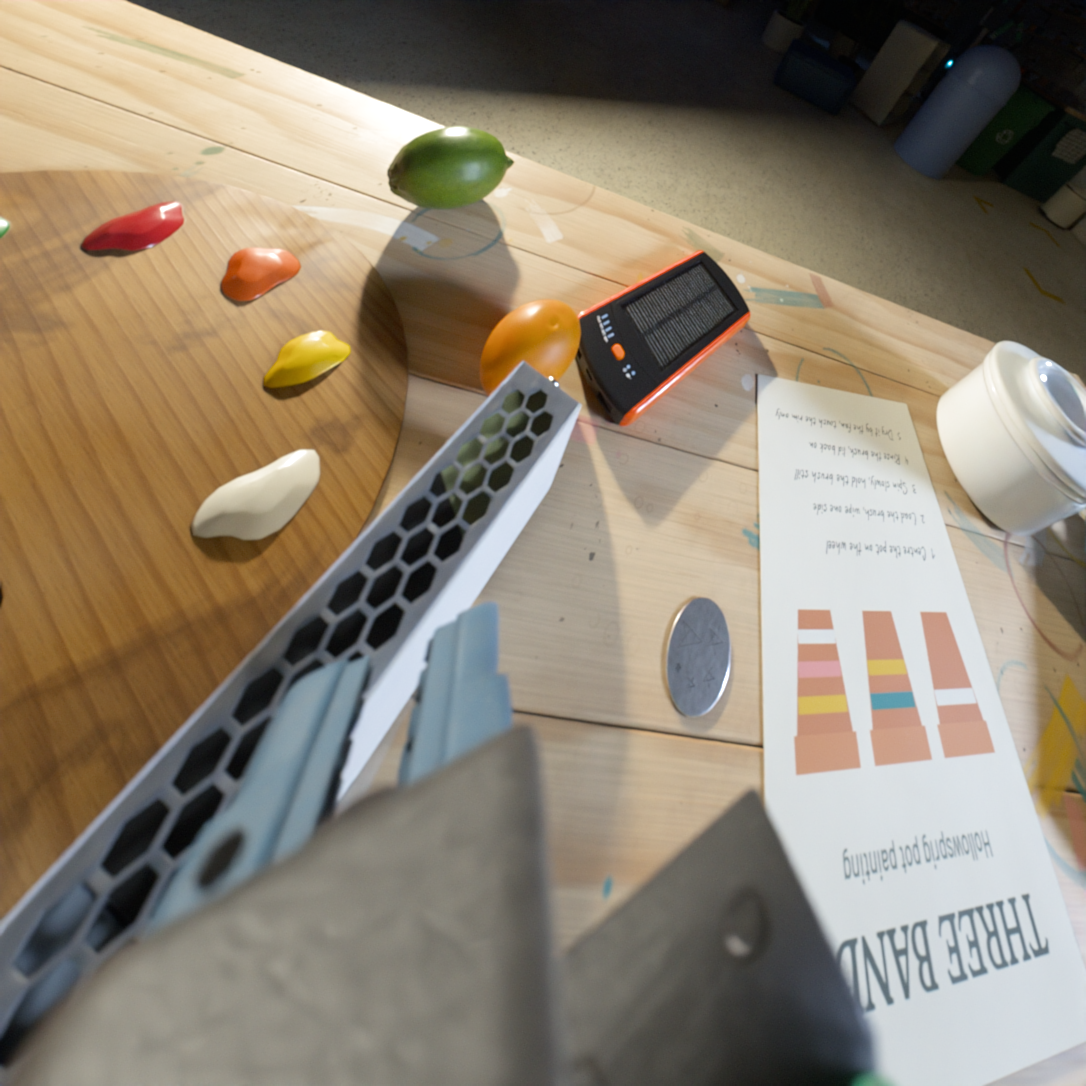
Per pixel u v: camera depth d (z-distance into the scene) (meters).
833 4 6.239
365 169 0.285
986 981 0.144
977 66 2.585
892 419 0.314
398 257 0.249
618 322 0.263
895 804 0.166
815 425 0.282
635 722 0.155
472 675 0.063
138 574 0.133
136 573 0.133
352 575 0.087
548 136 1.425
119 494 0.143
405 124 0.332
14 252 0.177
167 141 0.243
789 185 1.906
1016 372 0.298
